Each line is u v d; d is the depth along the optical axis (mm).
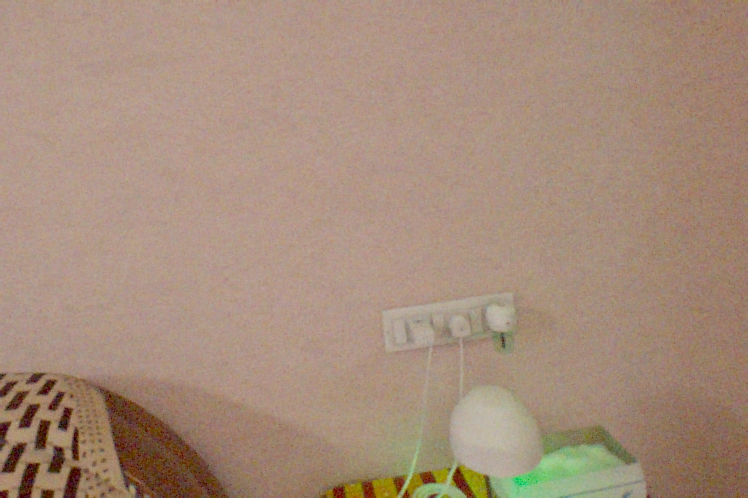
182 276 1047
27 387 888
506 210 1082
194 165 1026
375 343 1090
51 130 1000
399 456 1121
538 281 1103
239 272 1055
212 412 1080
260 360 1076
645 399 1150
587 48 1060
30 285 1027
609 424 1149
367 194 1058
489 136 1064
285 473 1105
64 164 1008
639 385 1145
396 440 1116
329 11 1016
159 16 993
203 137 1022
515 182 1078
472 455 775
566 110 1070
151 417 934
